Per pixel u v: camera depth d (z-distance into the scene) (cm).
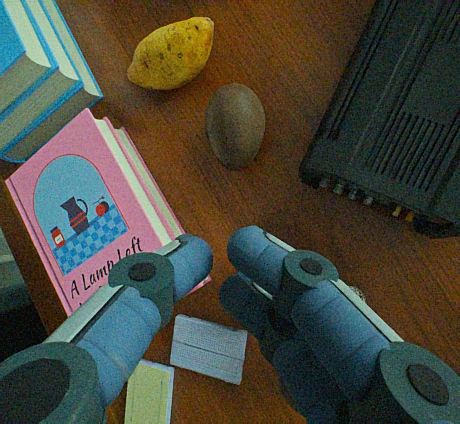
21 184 28.3
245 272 6.8
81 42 33.0
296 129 26.1
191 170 29.0
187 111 29.2
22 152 33.8
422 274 23.2
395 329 23.7
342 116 20.3
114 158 25.3
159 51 24.6
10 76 24.8
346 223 24.9
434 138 18.3
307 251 6.7
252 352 27.1
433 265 23.0
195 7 29.0
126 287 5.7
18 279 136.9
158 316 5.9
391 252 23.9
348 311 5.1
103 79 32.1
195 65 25.4
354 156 19.4
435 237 22.1
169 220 28.8
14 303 49.8
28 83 26.3
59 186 26.9
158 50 24.6
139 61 25.9
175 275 6.6
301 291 5.7
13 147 32.0
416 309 23.3
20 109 28.5
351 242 24.7
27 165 28.1
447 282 22.7
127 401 29.9
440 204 18.0
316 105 25.6
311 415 5.6
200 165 28.7
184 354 28.1
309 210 25.7
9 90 26.0
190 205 29.0
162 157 30.0
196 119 28.9
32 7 29.3
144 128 30.6
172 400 29.5
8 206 36.1
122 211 25.0
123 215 24.9
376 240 24.2
